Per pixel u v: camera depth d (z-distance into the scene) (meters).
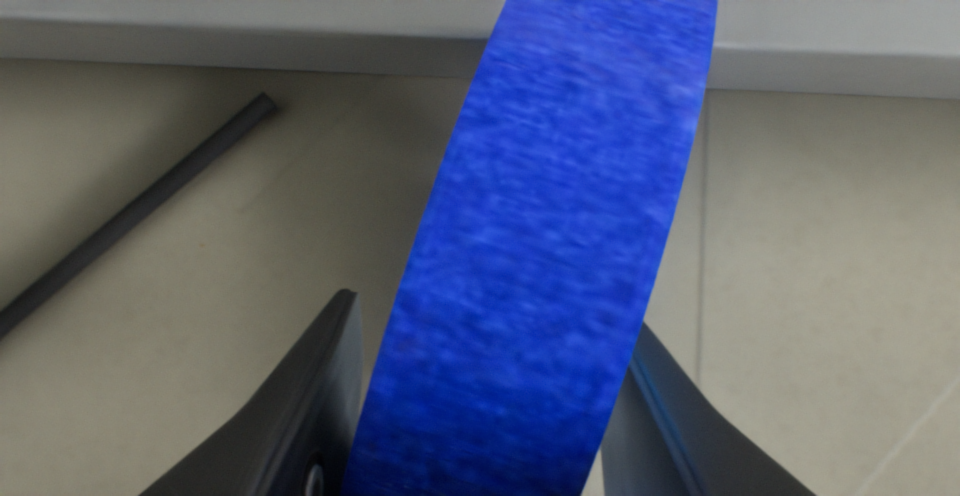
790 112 0.187
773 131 0.186
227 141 0.188
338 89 0.194
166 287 0.191
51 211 0.195
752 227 0.184
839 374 0.180
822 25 0.154
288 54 0.177
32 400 0.190
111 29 0.166
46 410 0.190
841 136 0.185
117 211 0.194
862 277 0.182
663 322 0.183
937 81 0.168
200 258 0.191
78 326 0.191
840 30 0.154
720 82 0.179
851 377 0.180
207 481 0.059
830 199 0.184
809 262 0.183
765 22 0.155
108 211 0.194
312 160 0.192
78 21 0.165
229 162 0.193
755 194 0.185
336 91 0.194
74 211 0.194
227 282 0.190
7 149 0.197
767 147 0.186
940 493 0.176
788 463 0.179
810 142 0.186
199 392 0.188
